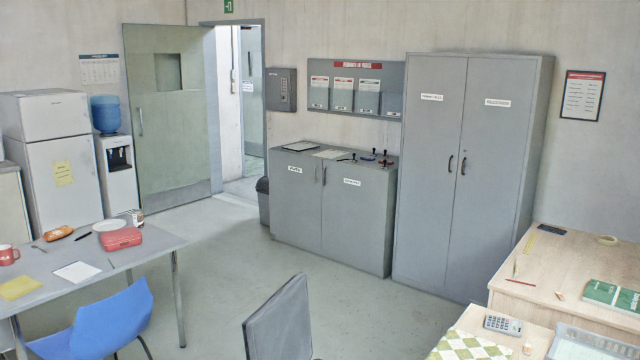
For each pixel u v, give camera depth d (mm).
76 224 3831
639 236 2808
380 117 3792
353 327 2953
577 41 2785
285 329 1708
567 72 2857
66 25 4036
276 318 1637
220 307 3157
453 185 3061
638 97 2648
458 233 3118
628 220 2829
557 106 2946
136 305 1969
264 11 4331
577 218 3023
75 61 4168
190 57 4853
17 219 3487
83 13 4139
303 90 4255
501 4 3015
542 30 2896
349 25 3788
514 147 2753
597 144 2848
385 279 3581
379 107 3749
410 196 3289
